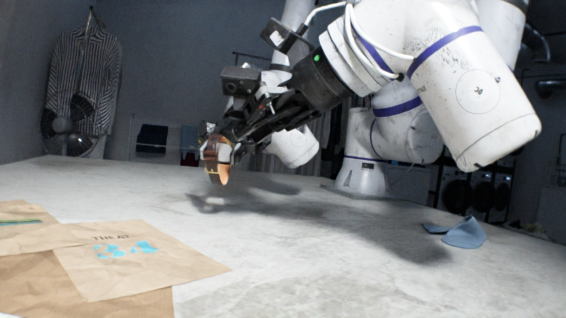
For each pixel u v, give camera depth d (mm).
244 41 3540
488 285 343
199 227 487
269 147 792
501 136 252
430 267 406
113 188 689
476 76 261
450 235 586
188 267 326
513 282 351
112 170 971
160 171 1104
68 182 674
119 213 494
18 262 243
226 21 3427
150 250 352
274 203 768
